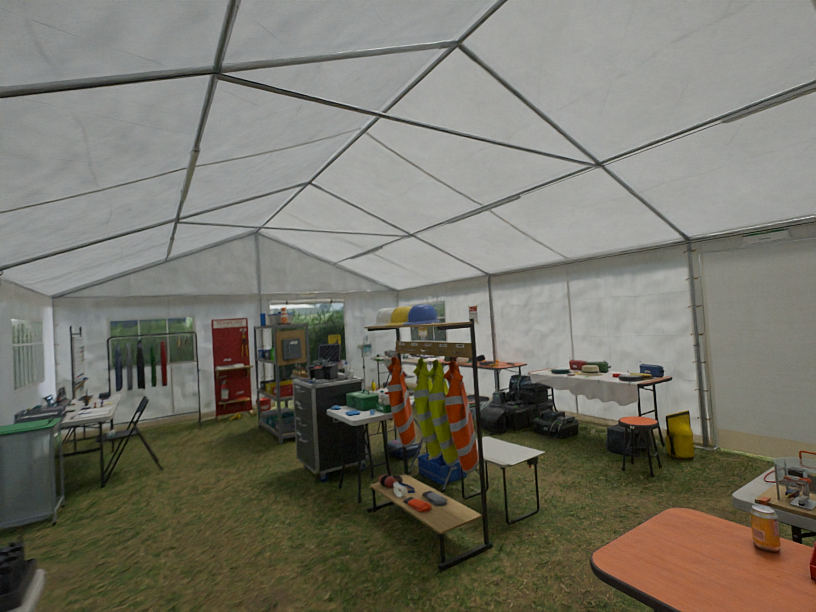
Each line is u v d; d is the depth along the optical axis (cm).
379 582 241.9
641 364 455.9
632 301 486.7
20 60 149.5
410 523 309.1
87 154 234.4
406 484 321.5
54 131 200.3
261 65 204.9
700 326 427.8
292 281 818.4
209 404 723.8
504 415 526.0
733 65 247.7
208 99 216.9
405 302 912.4
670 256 449.5
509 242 556.5
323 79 262.5
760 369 387.2
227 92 231.5
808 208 350.1
